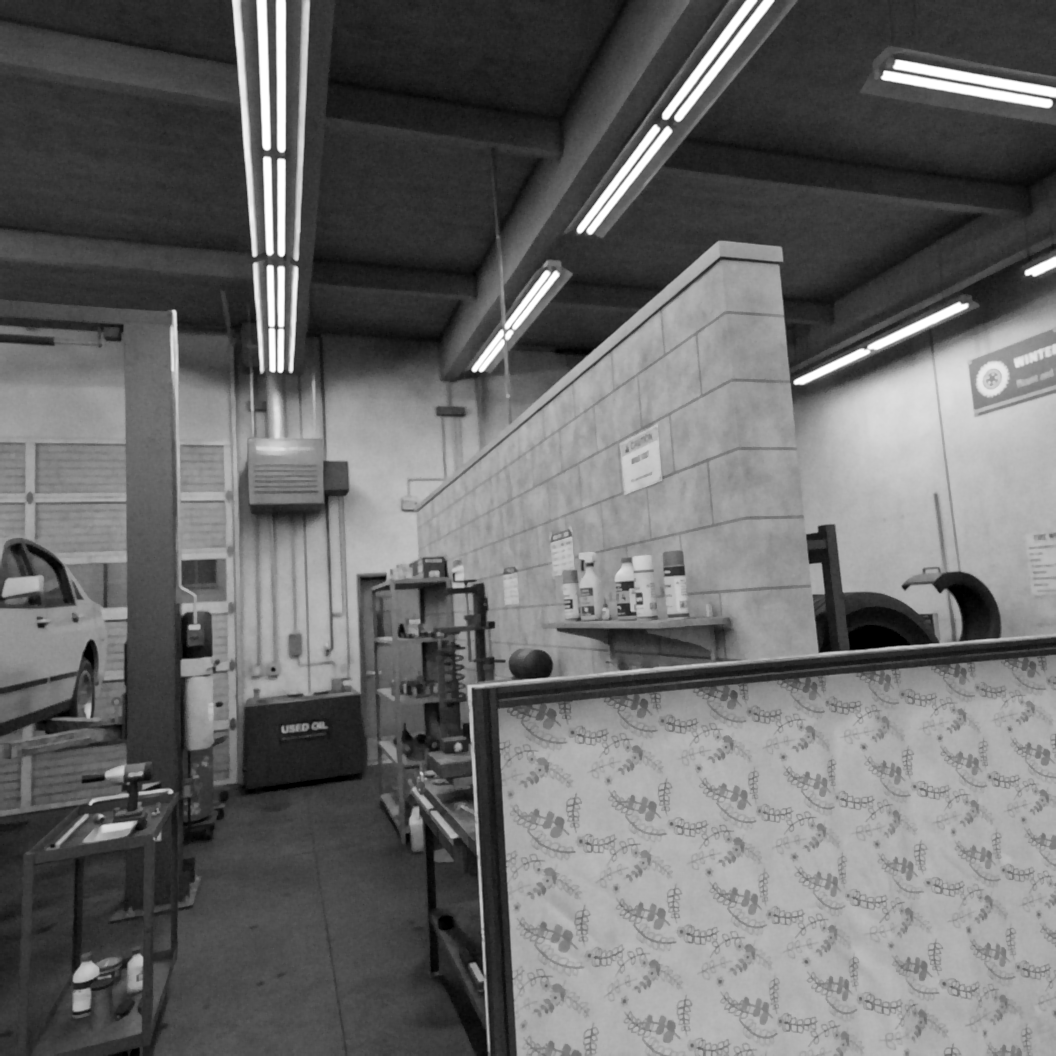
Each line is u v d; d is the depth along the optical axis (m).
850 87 5.204
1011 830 1.307
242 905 4.478
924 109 5.509
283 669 8.268
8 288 7.350
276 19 3.359
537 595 3.865
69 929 4.345
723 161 5.704
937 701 1.293
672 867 1.126
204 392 8.361
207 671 4.861
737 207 6.639
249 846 5.659
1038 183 6.613
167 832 4.612
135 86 4.436
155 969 3.420
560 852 1.074
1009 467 7.528
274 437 8.038
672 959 1.111
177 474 4.897
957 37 4.835
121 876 5.205
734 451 2.182
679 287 2.432
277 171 4.438
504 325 5.035
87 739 4.450
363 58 4.630
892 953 1.204
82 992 3.056
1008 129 5.841
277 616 8.314
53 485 7.767
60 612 5.330
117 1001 3.159
